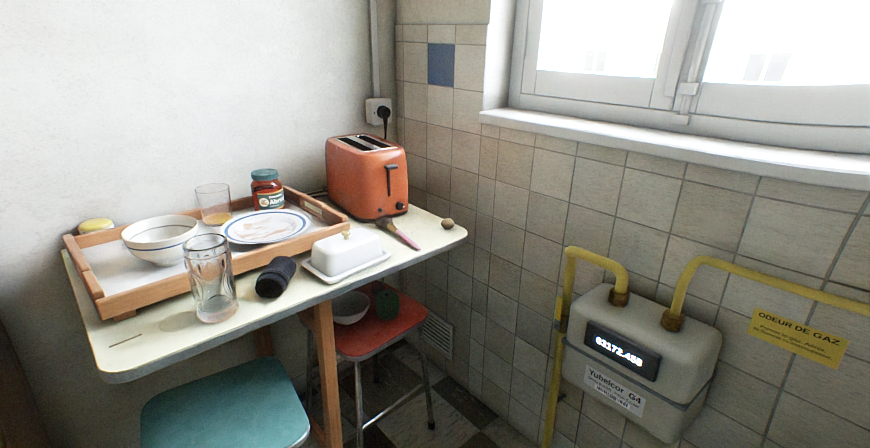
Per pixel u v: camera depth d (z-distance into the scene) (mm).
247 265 929
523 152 1193
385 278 1777
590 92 1128
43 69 963
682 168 911
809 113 840
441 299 1645
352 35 1375
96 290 777
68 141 1016
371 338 1227
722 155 838
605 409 1209
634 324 922
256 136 1275
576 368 1033
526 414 1452
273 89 1267
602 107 1114
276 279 866
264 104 1263
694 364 836
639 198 991
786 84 853
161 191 1161
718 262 861
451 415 1562
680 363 845
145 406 1018
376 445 1452
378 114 1468
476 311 1512
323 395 1120
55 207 1037
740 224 860
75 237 992
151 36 1053
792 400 883
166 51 1079
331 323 1039
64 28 965
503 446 1452
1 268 1021
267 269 891
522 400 1449
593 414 1244
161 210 1175
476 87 1261
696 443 1042
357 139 1289
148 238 963
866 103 798
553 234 1187
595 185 1062
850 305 748
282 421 976
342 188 1242
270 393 1048
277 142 1320
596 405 1228
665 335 891
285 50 1257
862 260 762
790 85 848
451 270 1556
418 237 1134
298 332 1578
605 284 1064
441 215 1521
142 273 907
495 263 1381
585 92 1138
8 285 1036
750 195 837
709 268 921
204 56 1133
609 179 1032
